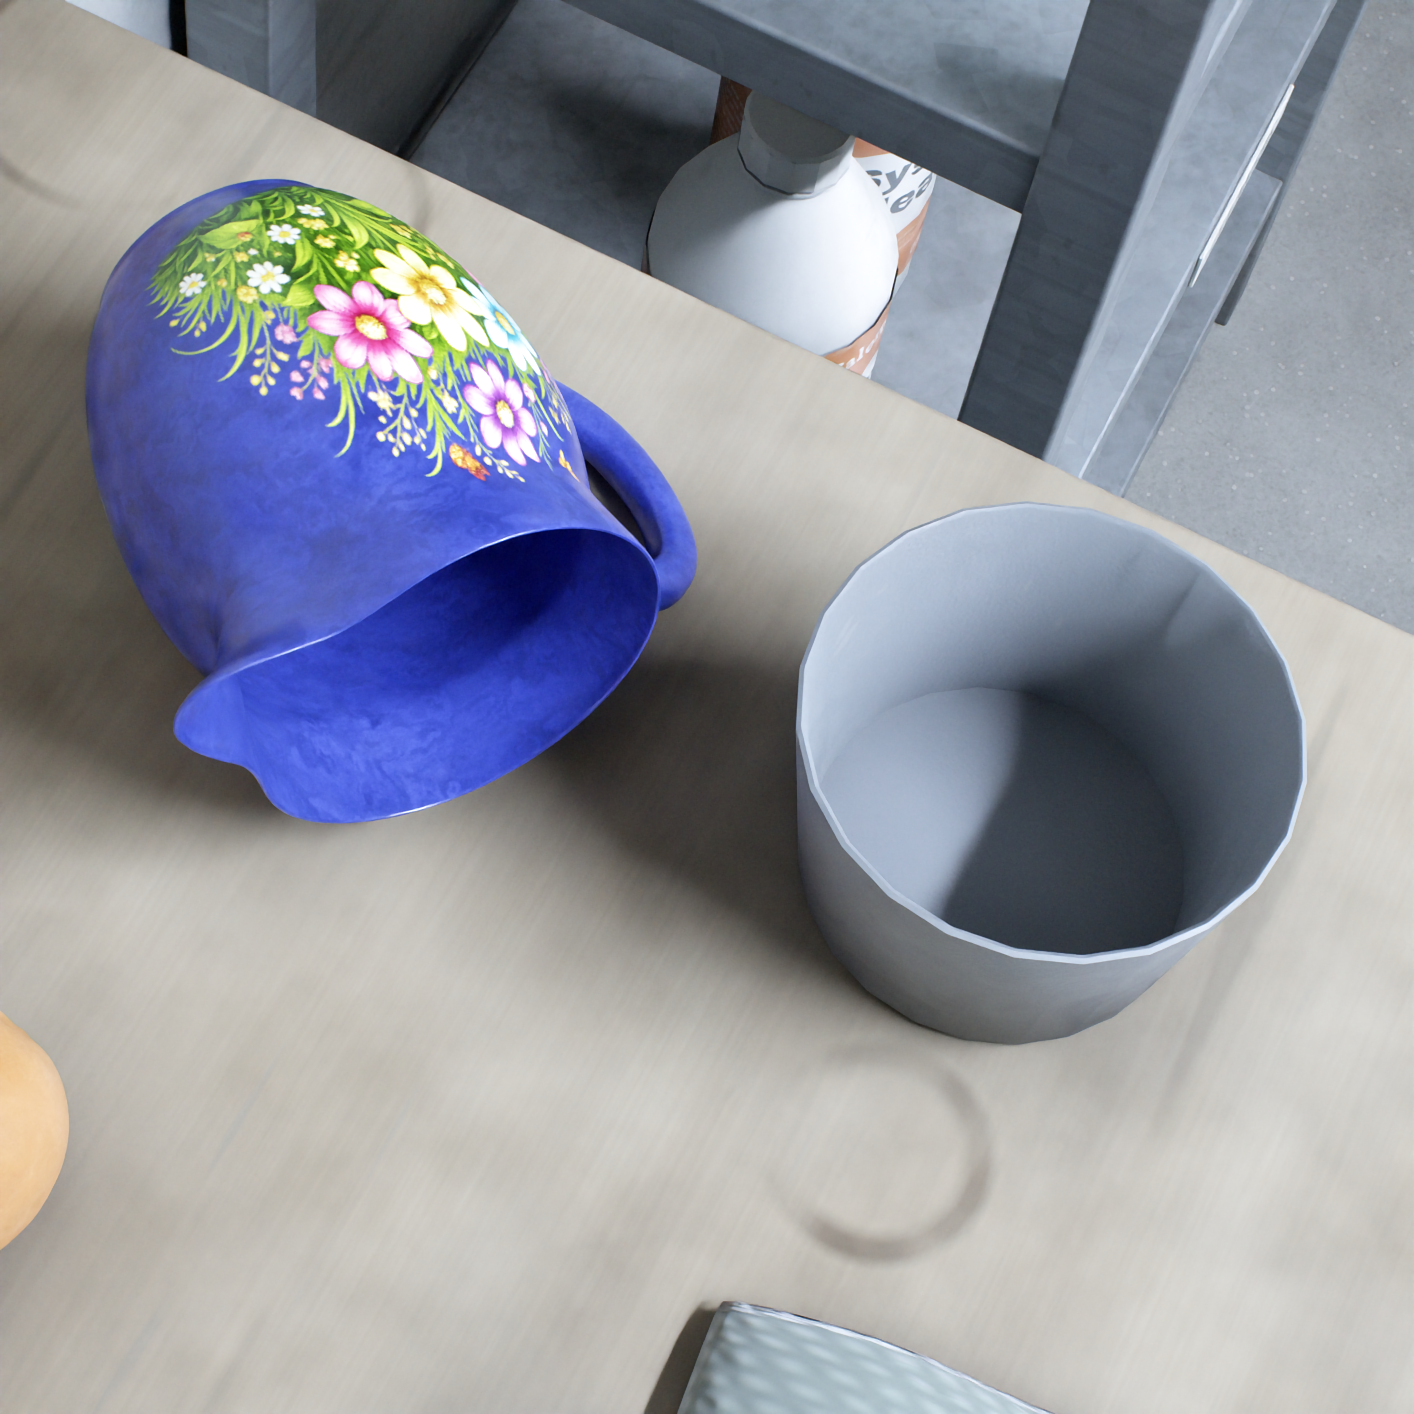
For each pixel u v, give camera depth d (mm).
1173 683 759
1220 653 741
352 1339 706
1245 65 1395
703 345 826
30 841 748
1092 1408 717
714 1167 732
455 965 746
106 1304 703
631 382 819
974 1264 729
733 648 789
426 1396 702
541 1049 740
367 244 718
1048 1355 721
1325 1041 761
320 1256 713
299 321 699
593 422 798
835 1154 736
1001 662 779
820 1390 691
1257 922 773
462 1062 736
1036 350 981
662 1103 737
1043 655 776
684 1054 743
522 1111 733
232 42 1038
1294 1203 743
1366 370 1944
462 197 838
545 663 757
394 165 840
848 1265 725
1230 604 730
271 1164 721
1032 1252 731
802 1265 724
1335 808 788
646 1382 709
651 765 773
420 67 1318
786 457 814
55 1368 696
